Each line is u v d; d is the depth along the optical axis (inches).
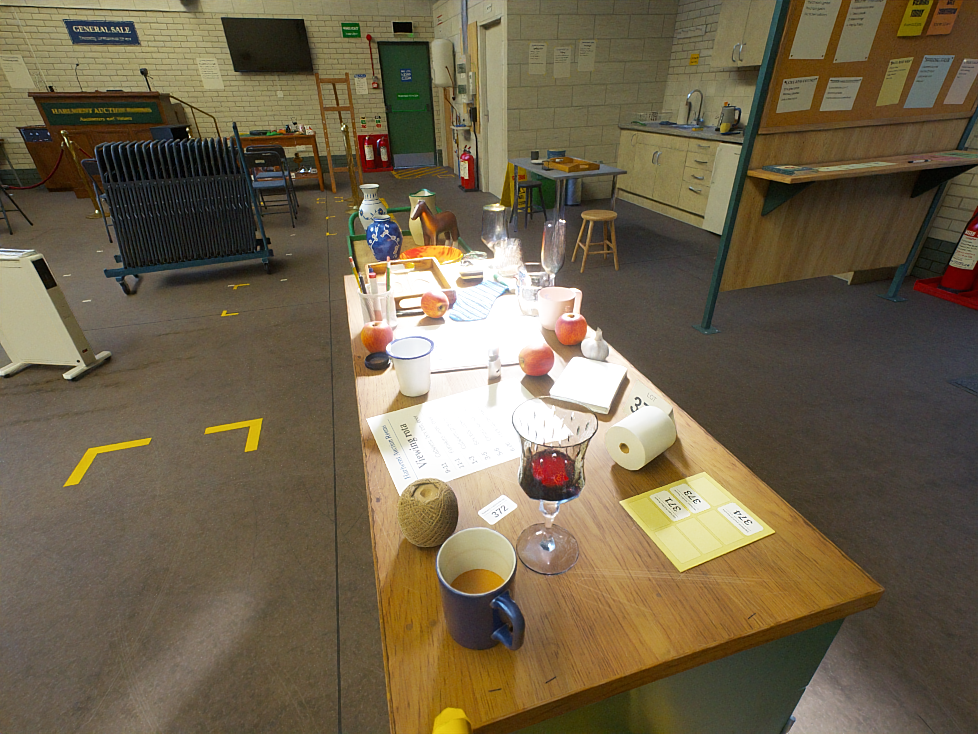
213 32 308.71
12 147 309.08
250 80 325.02
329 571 64.26
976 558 64.22
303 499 75.58
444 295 46.82
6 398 103.05
